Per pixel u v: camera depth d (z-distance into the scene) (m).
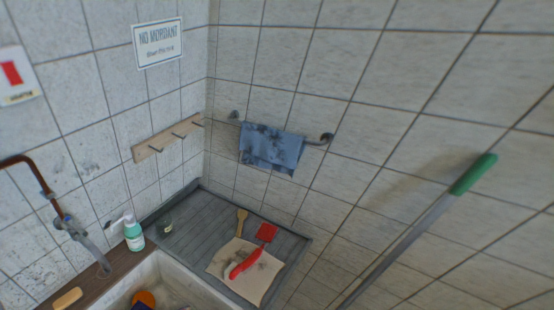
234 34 0.734
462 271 0.682
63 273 0.798
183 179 1.092
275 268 0.829
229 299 0.771
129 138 0.741
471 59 0.468
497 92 0.470
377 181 0.698
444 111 0.531
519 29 0.417
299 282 1.176
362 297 0.970
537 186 0.503
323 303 1.145
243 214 1.020
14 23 0.425
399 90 0.561
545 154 0.473
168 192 1.045
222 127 0.961
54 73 0.506
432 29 0.480
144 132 0.776
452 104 0.518
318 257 1.010
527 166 0.497
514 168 0.510
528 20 0.407
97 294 0.790
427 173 0.612
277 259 0.861
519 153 0.494
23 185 0.566
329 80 0.639
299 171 0.845
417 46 0.505
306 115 0.726
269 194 0.993
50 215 0.658
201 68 0.837
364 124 0.642
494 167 0.528
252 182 1.018
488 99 0.482
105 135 0.671
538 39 0.411
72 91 0.550
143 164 0.843
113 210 0.838
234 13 0.702
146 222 1.000
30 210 0.608
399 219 0.716
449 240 0.663
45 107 0.524
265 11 0.648
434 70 0.508
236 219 1.012
